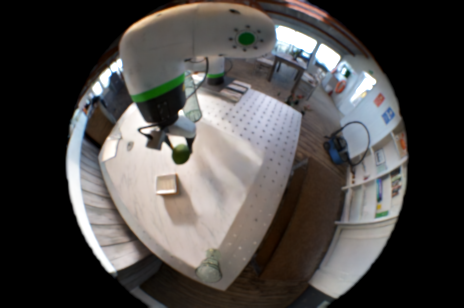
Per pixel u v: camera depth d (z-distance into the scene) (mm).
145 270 259
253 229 405
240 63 2475
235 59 2634
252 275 749
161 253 293
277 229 874
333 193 768
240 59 2676
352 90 1421
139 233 306
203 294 516
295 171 1121
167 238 337
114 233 217
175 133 210
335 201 737
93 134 412
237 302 476
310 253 539
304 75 1872
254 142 563
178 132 206
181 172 466
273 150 557
